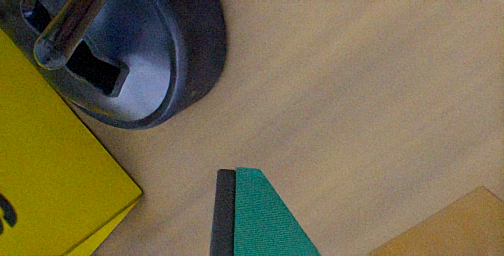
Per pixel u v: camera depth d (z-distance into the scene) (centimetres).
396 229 23.3
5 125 26.8
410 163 22.2
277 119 23.9
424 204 22.5
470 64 20.2
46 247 25.8
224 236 10.5
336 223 24.3
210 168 25.9
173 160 26.6
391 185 22.8
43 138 27.2
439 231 22.5
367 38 21.4
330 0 21.5
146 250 29.1
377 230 23.6
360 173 23.1
